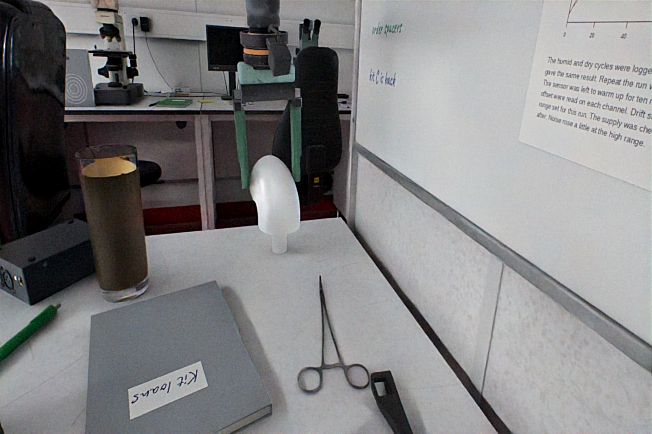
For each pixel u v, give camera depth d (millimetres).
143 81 2381
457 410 345
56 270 467
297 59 1656
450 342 432
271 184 552
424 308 486
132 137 2378
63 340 400
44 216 1281
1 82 990
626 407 242
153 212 2608
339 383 366
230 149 2598
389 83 517
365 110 606
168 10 2263
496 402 361
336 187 2777
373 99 573
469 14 348
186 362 364
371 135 587
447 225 426
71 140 2273
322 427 323
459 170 374
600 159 234
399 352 409
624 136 219
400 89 487
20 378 353
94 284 493
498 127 319
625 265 223
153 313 427
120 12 2185
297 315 457
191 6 2359
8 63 1000
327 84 1763
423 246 480
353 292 506
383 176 589
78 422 315
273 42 473
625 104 218
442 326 447
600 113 233
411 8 449
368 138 600
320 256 590
